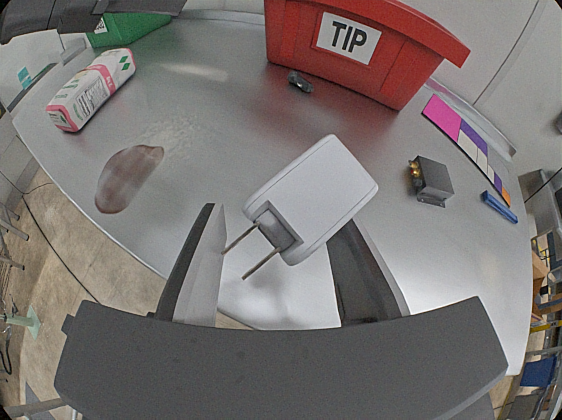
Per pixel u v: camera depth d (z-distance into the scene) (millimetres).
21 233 788
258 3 498
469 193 337
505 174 405
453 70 427
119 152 276
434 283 249
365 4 218
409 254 264
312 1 257
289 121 338
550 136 300
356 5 226
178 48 438
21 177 935
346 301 70
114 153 275
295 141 320
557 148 295
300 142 321
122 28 393
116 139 287
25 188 1018
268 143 312
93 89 268
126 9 64
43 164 246
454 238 285
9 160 730
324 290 233
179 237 238
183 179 270
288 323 213
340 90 403
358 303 60
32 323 611
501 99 381
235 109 338
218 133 311
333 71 385
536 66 194
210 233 71
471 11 235
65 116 233
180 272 54
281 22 317
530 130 363
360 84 386
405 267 255
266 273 234
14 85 480
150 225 238
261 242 249
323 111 362
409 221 286
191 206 256
